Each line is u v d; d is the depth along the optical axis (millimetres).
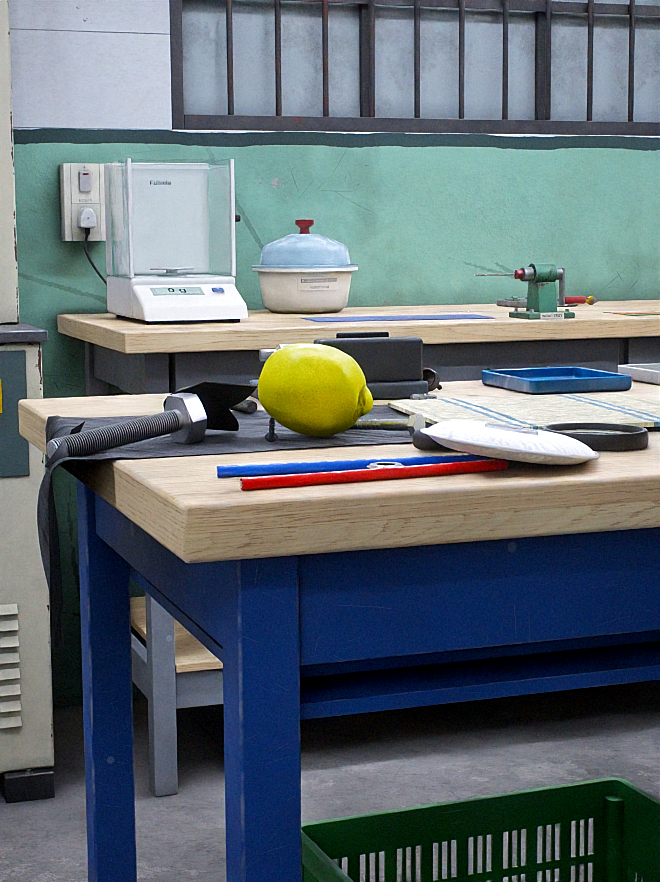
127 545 1454
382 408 1536
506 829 1758
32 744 2945
